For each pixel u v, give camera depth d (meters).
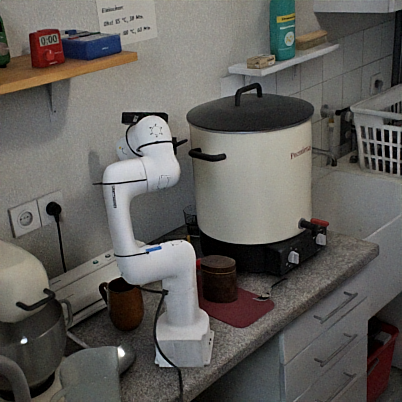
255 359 1.864
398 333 2.614
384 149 2.528
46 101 1.722
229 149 1.723
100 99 1.849
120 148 1.645
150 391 1.448
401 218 2.221
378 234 2.122
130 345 1.501
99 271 1.814
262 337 1.626
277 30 2.180
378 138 2.565
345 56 2.736
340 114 2.813
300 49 2.359
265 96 1.869
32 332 1.513
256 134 1.693
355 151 2.851
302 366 1.865
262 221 1.794
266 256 1.833
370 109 2.657
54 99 1.738
